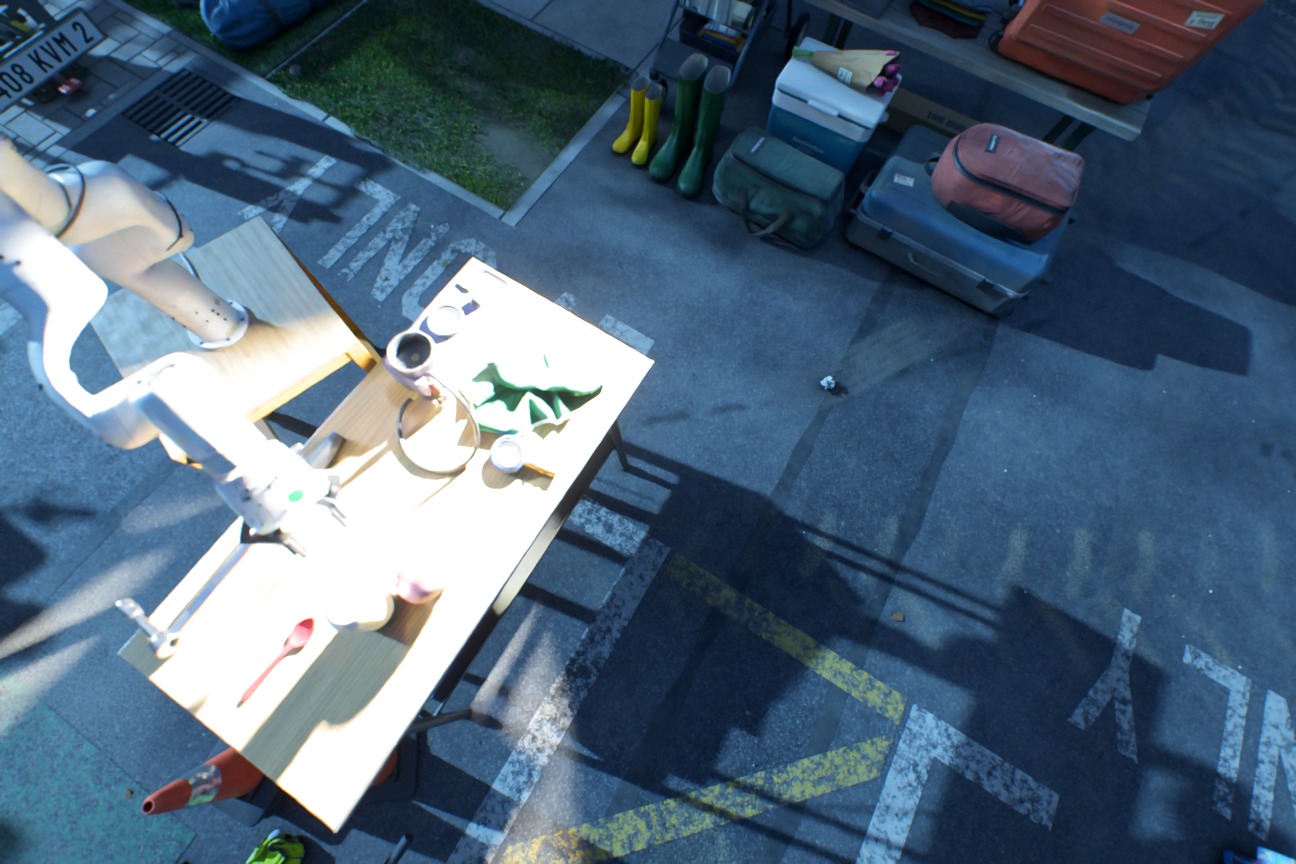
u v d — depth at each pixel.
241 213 2.061
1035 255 1.817
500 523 0.935
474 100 2.318
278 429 1.762
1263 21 2.779
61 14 2.406
